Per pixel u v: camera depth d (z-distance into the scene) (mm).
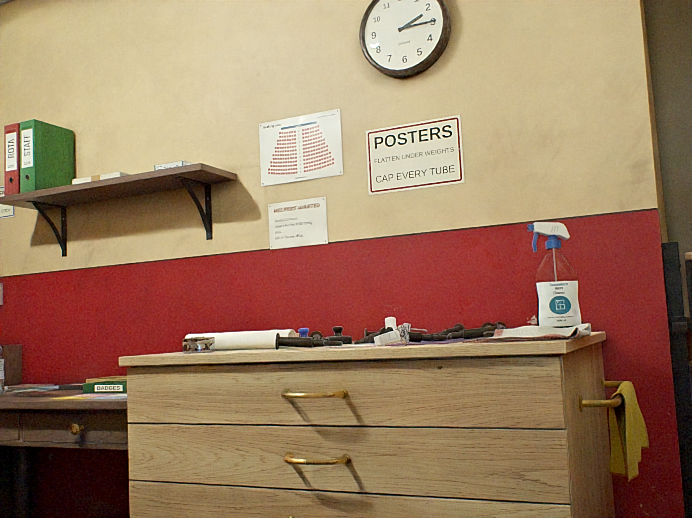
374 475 1383
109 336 2577
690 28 2460
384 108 2177
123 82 2622
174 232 2483
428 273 2087
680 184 3023
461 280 2044
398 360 1378
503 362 1292
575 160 1931
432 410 1342
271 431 1484
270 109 2348
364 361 1407
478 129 2050
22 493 2614
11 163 2567
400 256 2126
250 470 1499
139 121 2579
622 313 1859
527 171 1984
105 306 2594
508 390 1285
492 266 2009
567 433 1257
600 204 1898
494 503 1284
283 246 2293
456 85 2085
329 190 2239
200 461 1553
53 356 2686
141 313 2522
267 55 2366
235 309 2359
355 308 2178
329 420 1430
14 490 2626
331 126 2246
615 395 1455
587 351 1595
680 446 1792
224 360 1529
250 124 2378
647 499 1807
